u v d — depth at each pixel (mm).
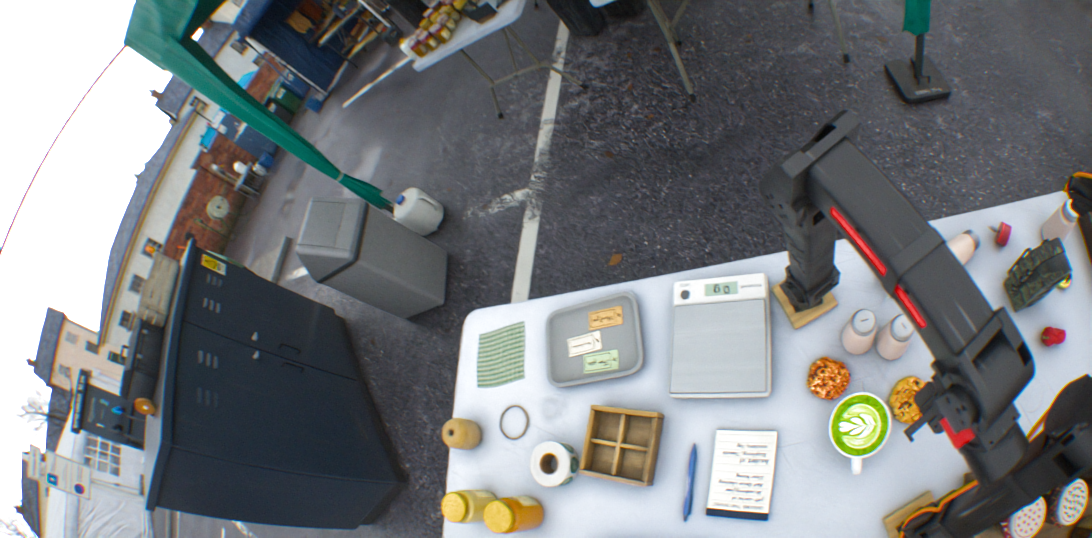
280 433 1517
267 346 1905
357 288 2057
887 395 521
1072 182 238
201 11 1453
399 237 2123
